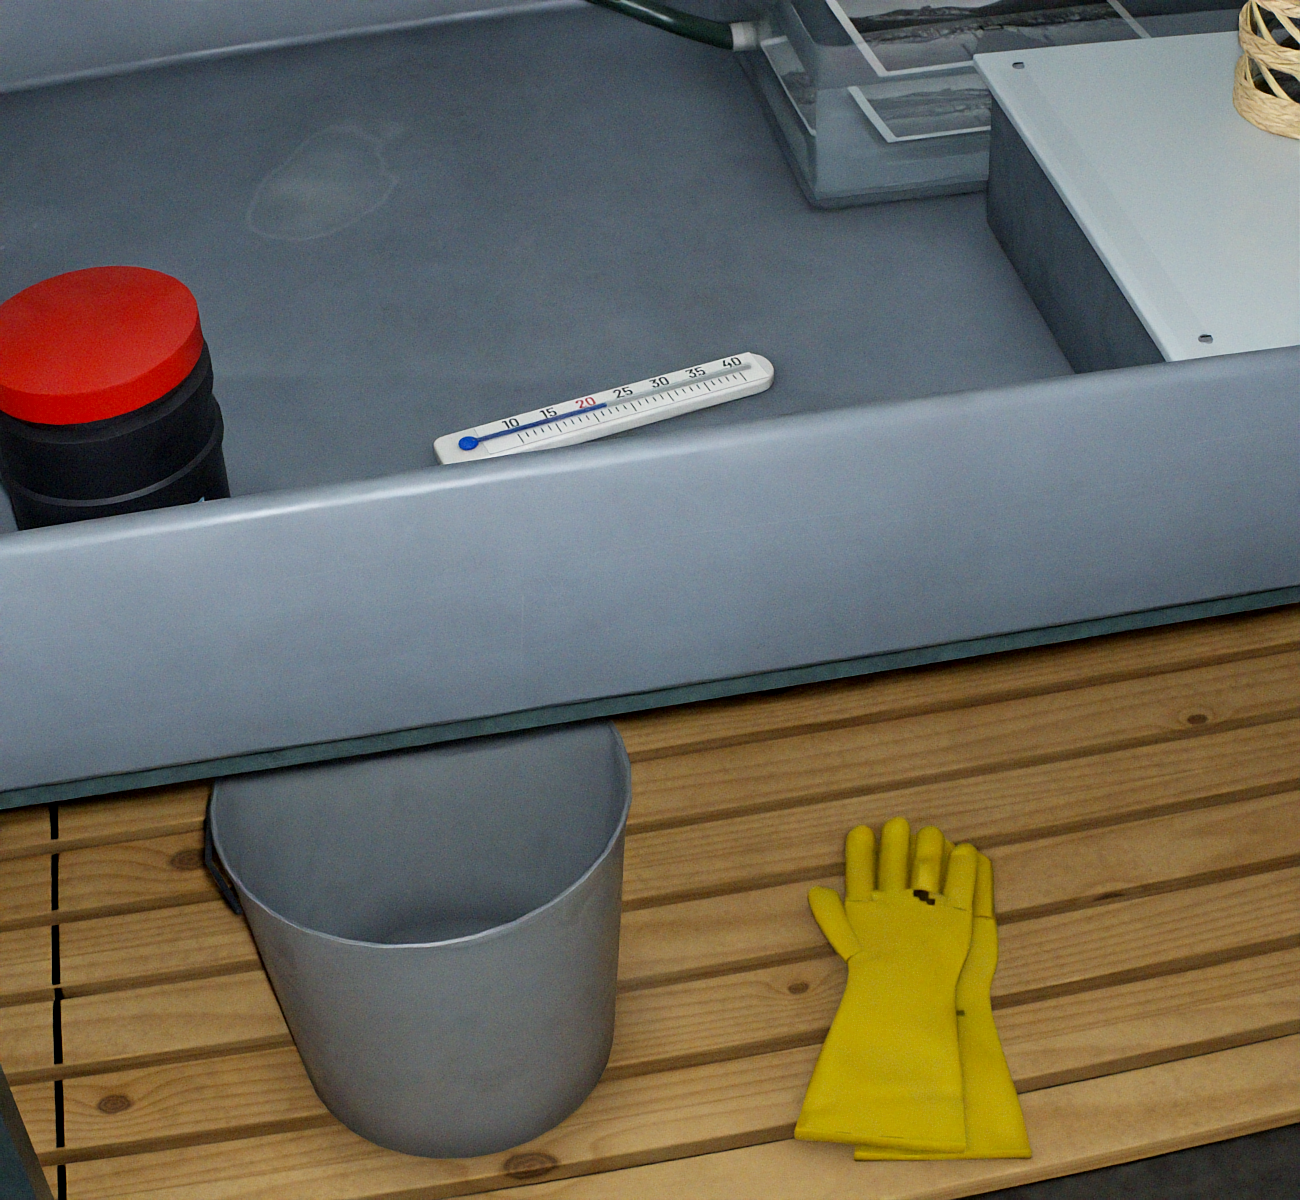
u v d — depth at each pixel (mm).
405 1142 1494
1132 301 1057
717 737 1800
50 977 1635
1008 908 1652
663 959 1631
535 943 1370
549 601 999
